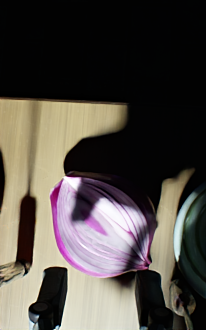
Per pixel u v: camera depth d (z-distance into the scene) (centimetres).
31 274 36.6
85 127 36.7
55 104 37.5
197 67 108.1
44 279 24.4
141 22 112.4
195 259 32.5
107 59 113.6
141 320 21.8
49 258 36.3
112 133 36.1
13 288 36.8
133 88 111.3
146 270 24.5
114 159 35.9
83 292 35.4
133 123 35.8
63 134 37.1
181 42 109.6
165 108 35.3
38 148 37.5
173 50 110.1
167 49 110.2
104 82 113.2
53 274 24.5
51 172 37.0
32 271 36.6
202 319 33.1
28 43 119.1
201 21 108.9
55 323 22.4
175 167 34.7
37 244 36.7
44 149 37.3
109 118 36.3
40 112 37.7
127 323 34.4
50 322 20.9
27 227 37.0
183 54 109.1
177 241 31.9
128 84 112.0
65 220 31.0
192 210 32.5
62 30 117.3
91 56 114.7
